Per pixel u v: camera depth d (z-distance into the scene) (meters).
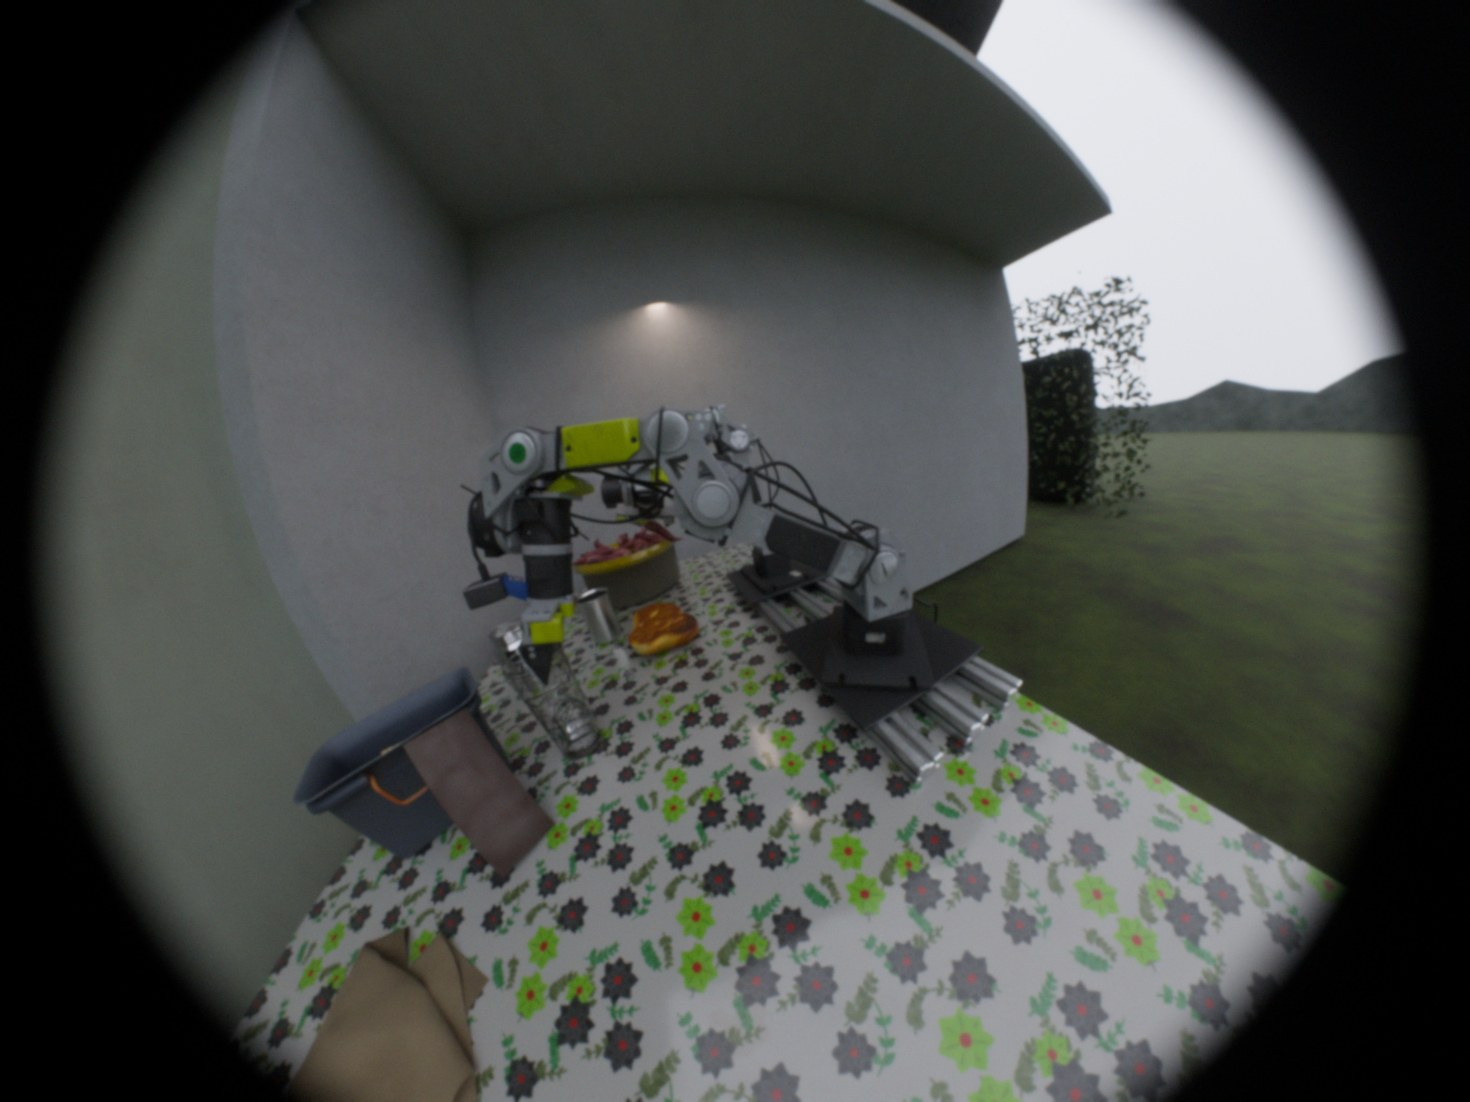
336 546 0.289
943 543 1.650
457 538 0.637
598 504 1.096
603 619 0.555
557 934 0.110
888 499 1.447
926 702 0.247
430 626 0.476
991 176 0.619
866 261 1.099
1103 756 0.125
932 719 0.240
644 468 0.580
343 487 0.311
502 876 0.142
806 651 0.367
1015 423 1.644
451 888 0.126
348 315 0.282
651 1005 0.073
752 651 0.451
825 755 0.245
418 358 0.510
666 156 0.624
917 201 0.872
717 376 1.092
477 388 0.813
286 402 0.194
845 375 1.225
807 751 0.255
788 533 0.265
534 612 0.217
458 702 0.275
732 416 1.148
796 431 1.232
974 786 0.164
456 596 0.587
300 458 0.227
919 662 0.276
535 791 0.241
